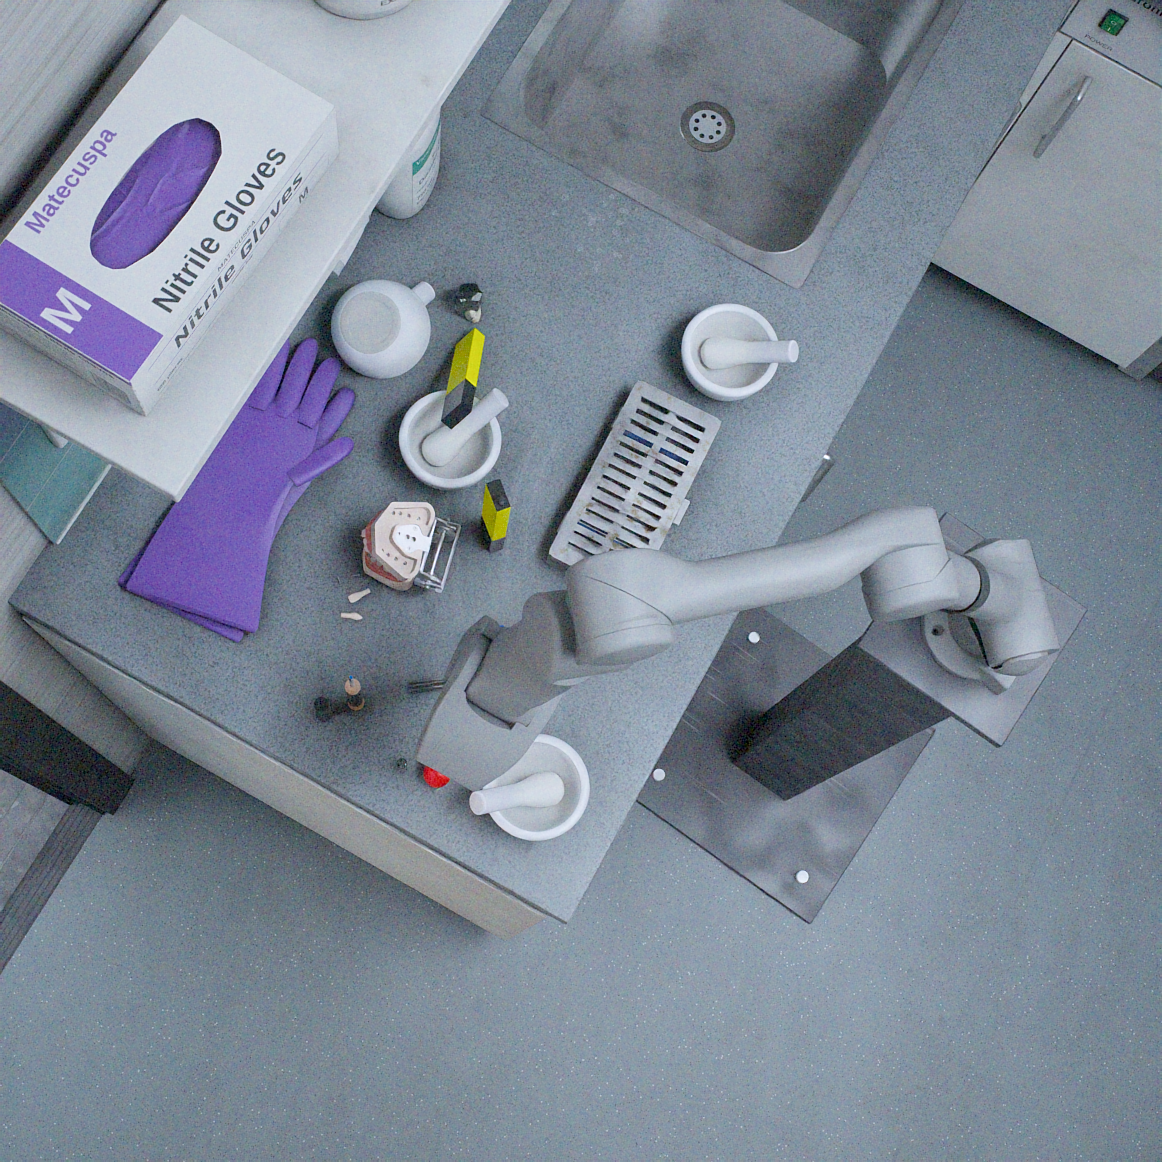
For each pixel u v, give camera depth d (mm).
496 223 1756
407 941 2463
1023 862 2577
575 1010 2461
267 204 1136
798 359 1750
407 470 1681
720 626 1672
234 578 1620
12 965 2404
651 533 1654
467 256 1744
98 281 1102
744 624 2615
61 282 1100
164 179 1132
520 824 1579
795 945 2514
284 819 2490
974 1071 2493
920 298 2793
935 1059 2492
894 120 1827
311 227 1199
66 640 1640
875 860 2556
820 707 2022
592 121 1995
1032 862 2578
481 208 1758
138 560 1629
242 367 1168
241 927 2446
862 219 1796
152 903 2443
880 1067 2482
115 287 1103
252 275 1186
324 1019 2426
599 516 1688
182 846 2467
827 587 1171
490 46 1805
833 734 2086
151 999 2411
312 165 1175
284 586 1641
